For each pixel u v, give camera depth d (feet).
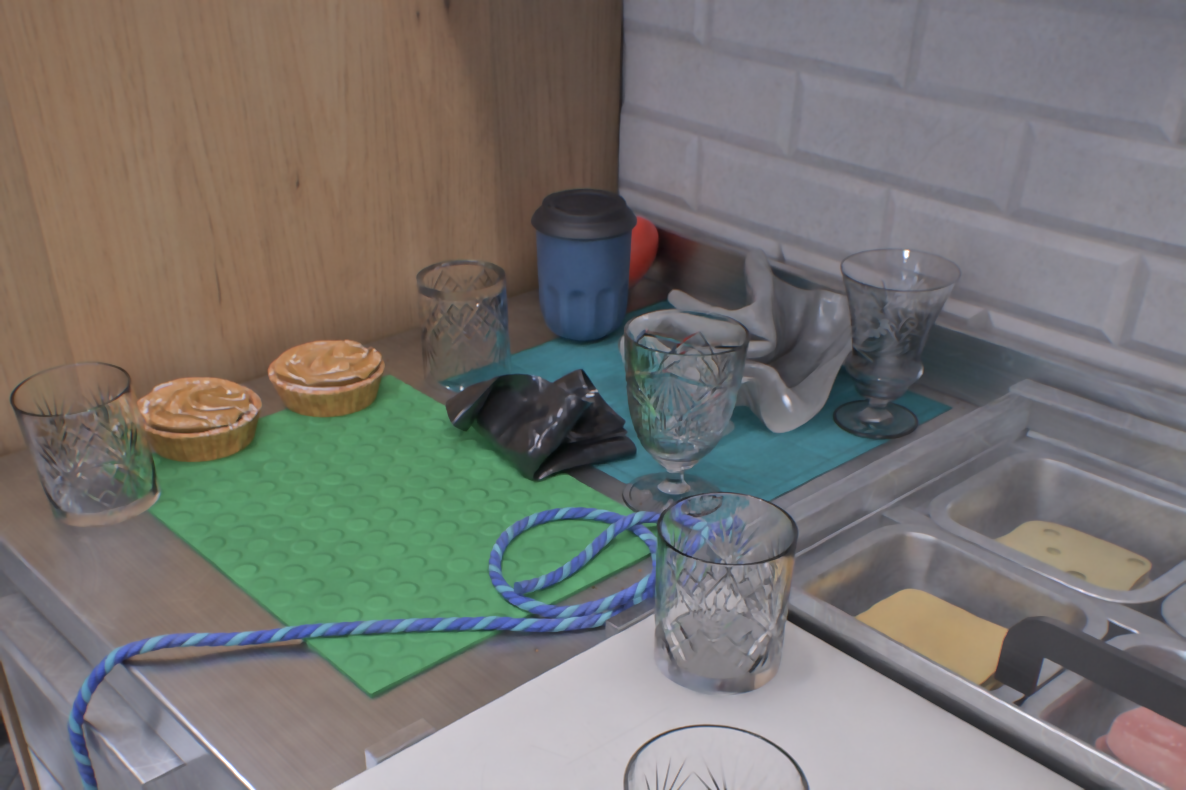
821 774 2.258
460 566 2.910
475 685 2.567
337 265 3.812
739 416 3.551
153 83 3.244
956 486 3.243
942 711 2.402
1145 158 3.086
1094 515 3.311
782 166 3.886
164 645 2.625
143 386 3.561
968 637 2.859
